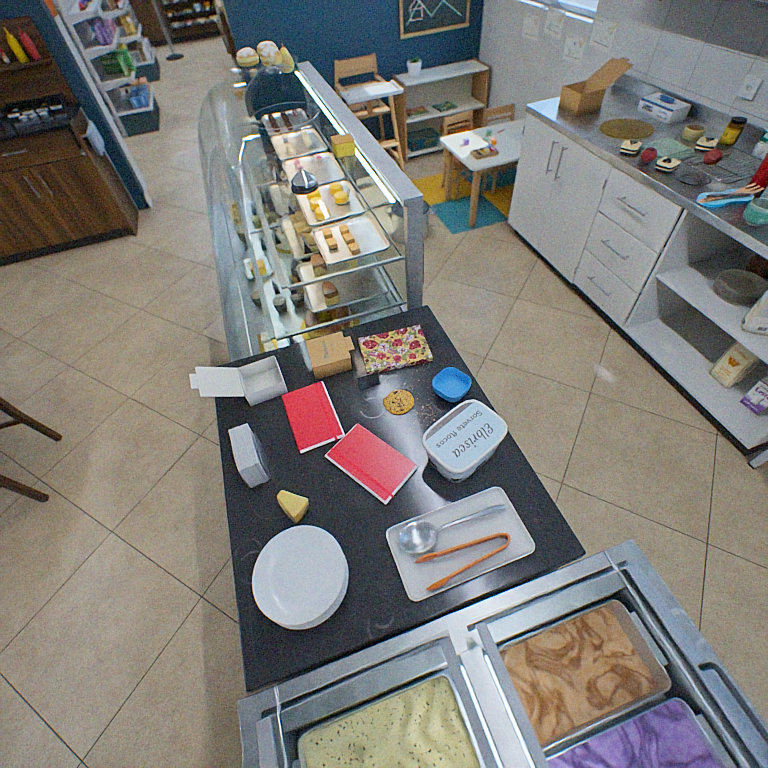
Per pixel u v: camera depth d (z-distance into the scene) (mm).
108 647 1706
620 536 1818
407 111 4016
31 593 1863
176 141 5036
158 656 1674
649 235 2048
